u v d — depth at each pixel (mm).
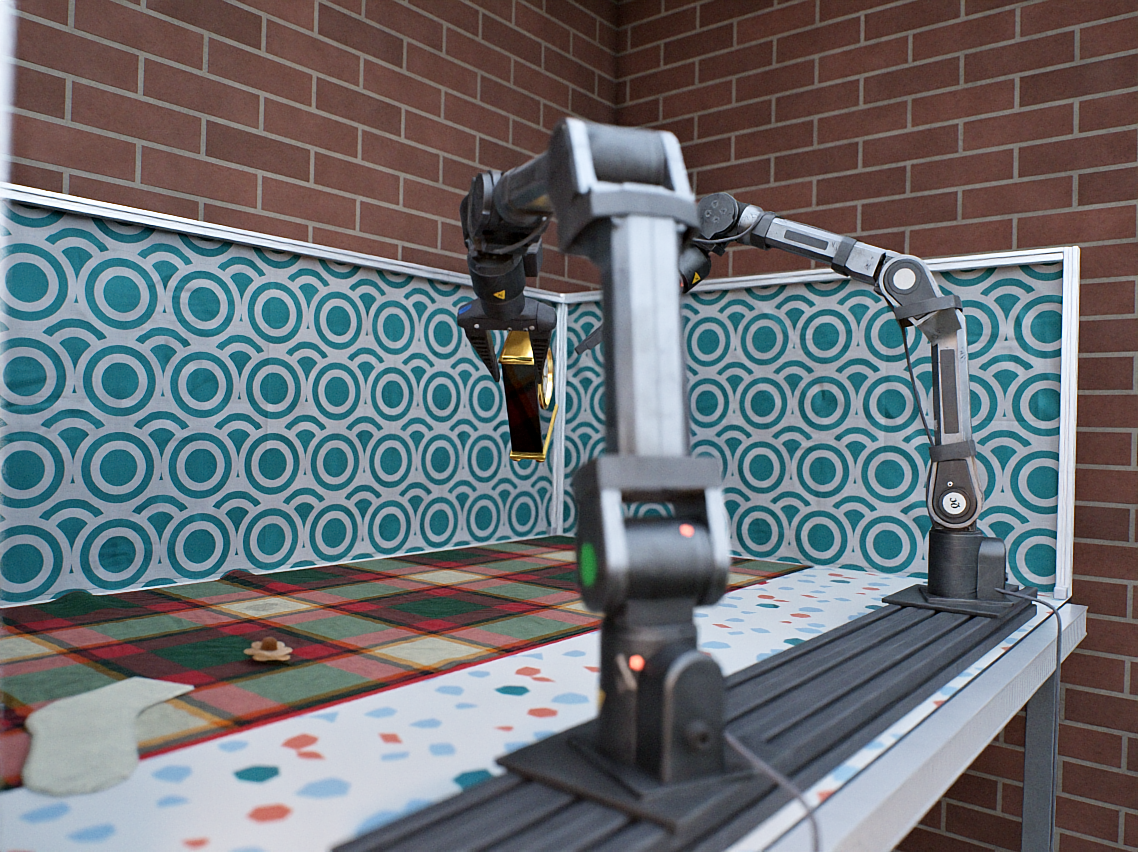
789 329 1676
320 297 1517
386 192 1679
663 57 2151
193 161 1379
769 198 1968
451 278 1731
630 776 510
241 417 1405
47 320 1176
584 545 551
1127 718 1522
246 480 1414
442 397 1745
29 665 871
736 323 1747
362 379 1591
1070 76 1588
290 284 1470
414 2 1721
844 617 1192
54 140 1220
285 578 1383
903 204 1780
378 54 1656
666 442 550
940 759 721
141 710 739
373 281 1605
